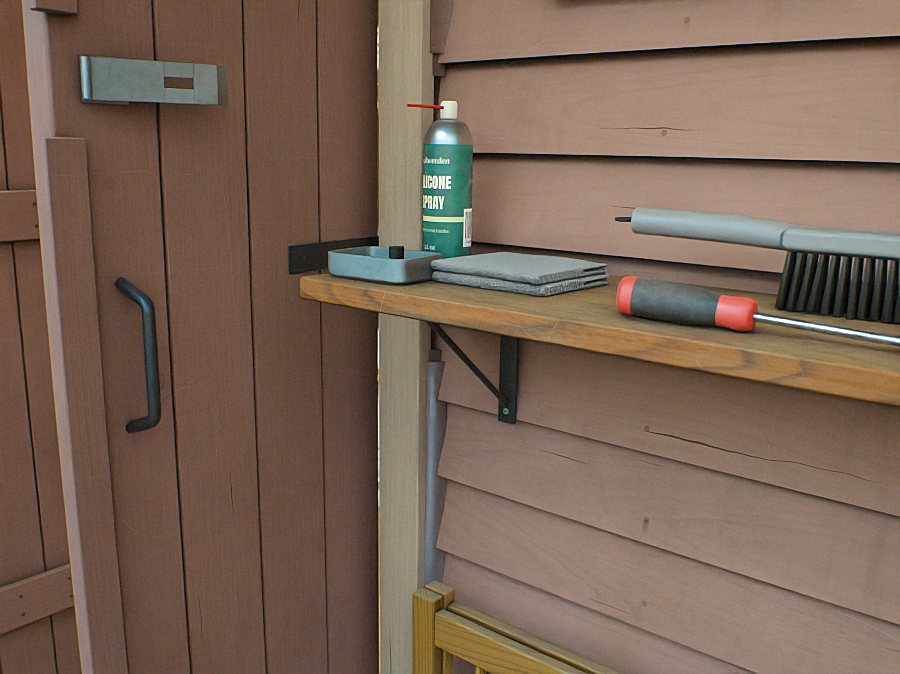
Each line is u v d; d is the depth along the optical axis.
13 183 1.460
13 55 1.426
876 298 0.622
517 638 0.927
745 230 0.672
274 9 0.854
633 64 0.818
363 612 1.126
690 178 0.798
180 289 0.805
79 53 0.686
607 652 0.941
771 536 0.797
